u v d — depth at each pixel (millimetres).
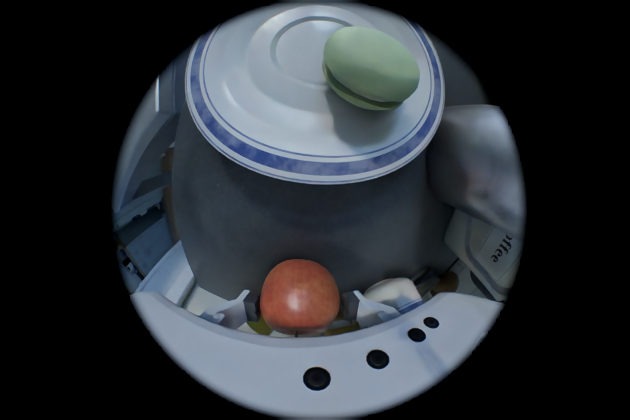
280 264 80
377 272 121
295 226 80
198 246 82
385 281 131
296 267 73
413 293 94
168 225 984
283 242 86
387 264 116
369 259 106
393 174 68
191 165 51
